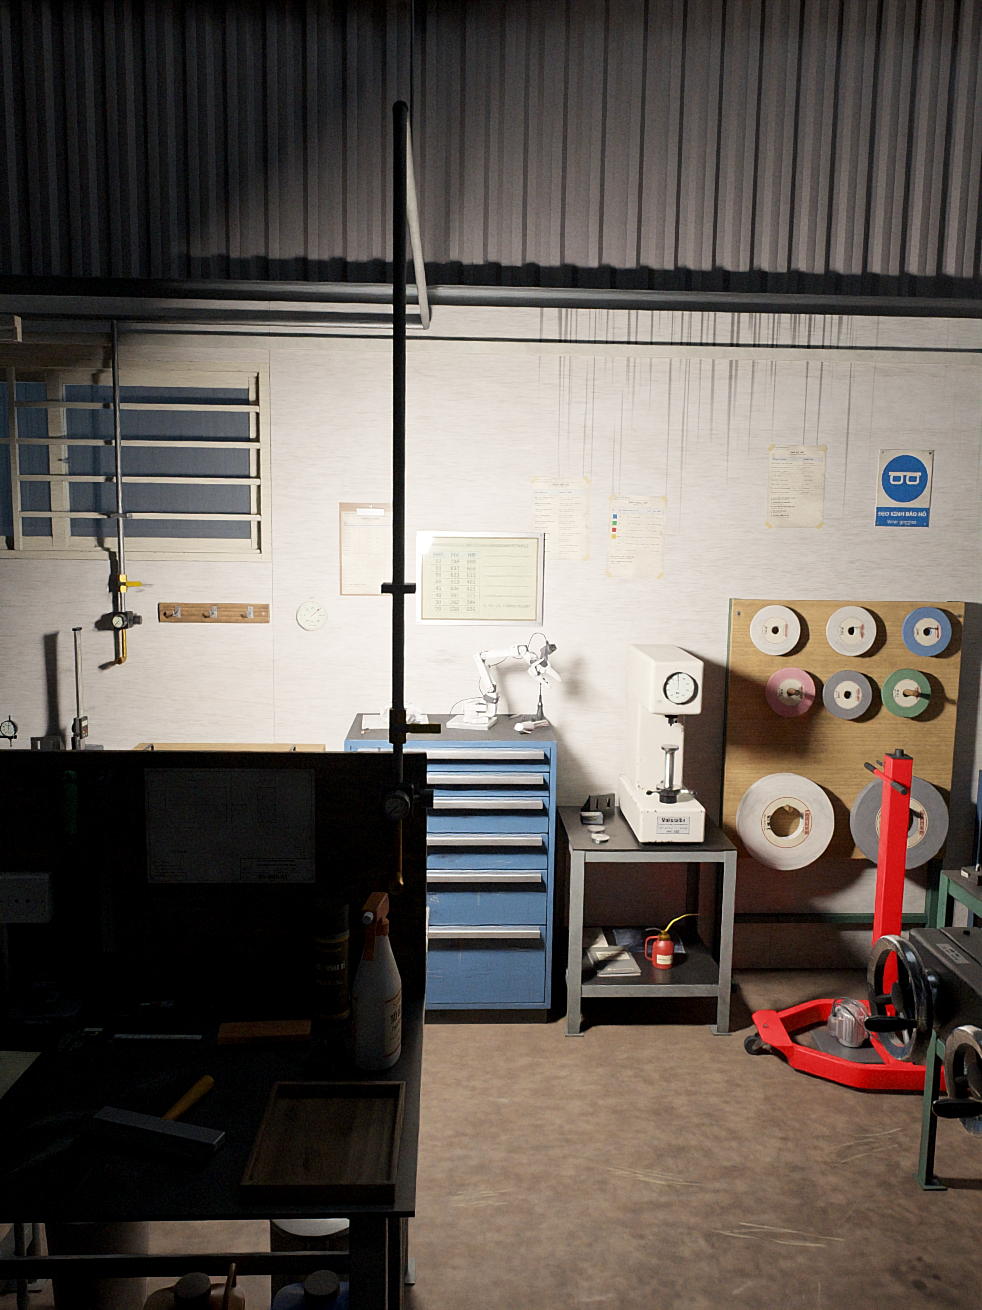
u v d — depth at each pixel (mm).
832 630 3683
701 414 3660
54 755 1790
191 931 1842
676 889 3888
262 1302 2246
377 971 1616
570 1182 2666
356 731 3428
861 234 3738
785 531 3728
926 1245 2455
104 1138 1419
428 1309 2234
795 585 3755
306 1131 1459
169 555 3654
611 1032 3441
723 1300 2273
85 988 1848
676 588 3738
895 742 3784
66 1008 1768
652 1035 3425
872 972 1749
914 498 3729
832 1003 3496
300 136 3633
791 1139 2865
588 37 3610
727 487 3698
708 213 3706
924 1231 2503
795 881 3904
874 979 1745
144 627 3674
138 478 3620
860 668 3742
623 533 3702
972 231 3754
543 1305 2250
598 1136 2865
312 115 3605
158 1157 1402
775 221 3719
